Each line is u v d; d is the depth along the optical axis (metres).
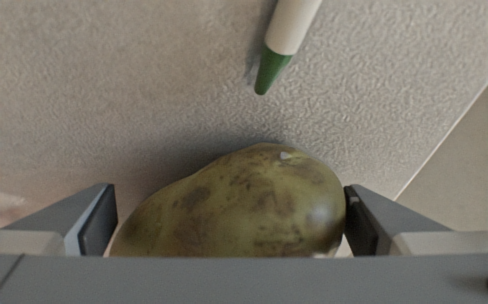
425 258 0.075
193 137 0.135
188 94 0.118
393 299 0.065
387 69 0.109
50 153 0.143
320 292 0.067
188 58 0.106
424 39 0.100
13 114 0.125
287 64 0.099
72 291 0.065
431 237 0.093
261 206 0.106
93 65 0.108
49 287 0.065
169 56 0.105
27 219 0.104
